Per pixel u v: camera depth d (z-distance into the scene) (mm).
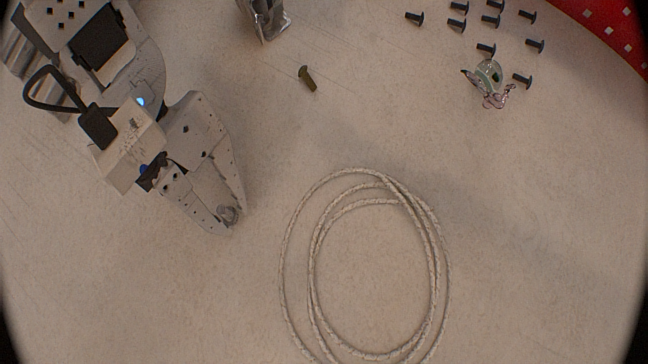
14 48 294
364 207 298
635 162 312
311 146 312
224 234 270
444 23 347
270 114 319
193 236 290
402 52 337
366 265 286
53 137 311
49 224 290
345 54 336
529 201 301
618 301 276
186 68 331
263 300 278
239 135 313
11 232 286
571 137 317
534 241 291
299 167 306
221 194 299
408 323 274
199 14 347
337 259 287
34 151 308
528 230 294
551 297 279
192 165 225
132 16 189
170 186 216
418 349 264
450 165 308
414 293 280
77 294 275
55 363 258
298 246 289
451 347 269
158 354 265
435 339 271
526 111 323
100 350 264
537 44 334
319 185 298
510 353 268
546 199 301
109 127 150
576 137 318
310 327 273
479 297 279
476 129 318
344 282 282
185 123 216
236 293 279
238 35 340
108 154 149
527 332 272
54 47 162
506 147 314
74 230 289
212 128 237
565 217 297
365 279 283
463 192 302
